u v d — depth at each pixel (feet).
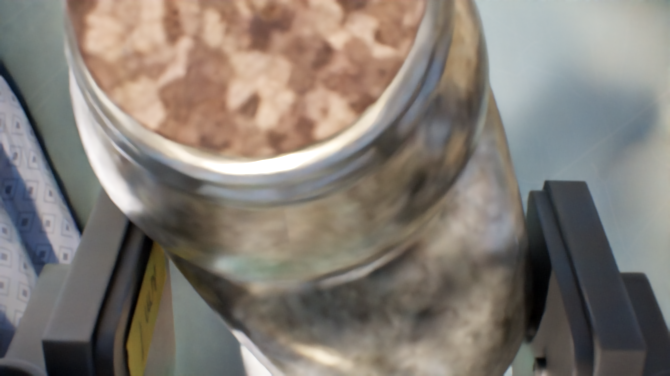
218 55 0.226
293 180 0.248
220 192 0.258
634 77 1.002
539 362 0.439
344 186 0.279
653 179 1.013
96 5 0.226
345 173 0.257
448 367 0.422
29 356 0.414
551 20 1.016
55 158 1.202
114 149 0.329
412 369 0.418
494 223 0.408
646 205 1.019
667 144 1.003
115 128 0.248
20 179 1.174
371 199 0.324
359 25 0.226
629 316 0.392
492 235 0.409
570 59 1.017
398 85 0.246
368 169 0.270
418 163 0.327
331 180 0.257
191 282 0.407
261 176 0.246
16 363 0.380
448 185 0.352
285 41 0.226
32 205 1.175
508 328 0.430
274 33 0.226
